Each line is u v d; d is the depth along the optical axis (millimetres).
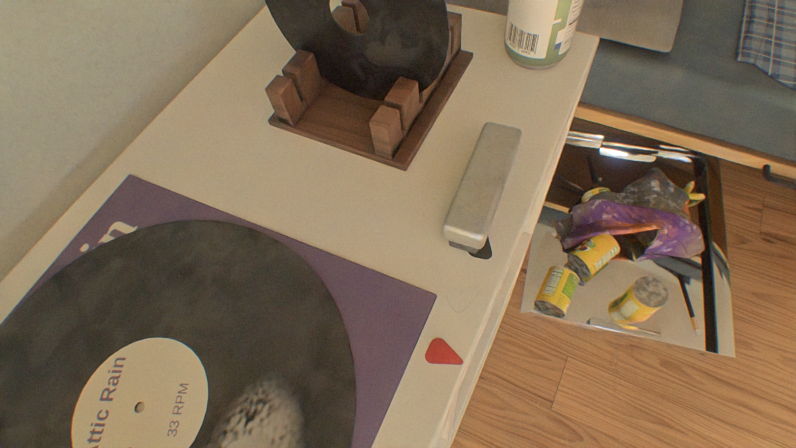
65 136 439
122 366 315
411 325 313
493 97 423
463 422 980
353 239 358
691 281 1091
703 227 1163
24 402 308
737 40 959
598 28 943
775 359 980
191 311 333
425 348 308
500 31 472
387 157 384
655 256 1134
